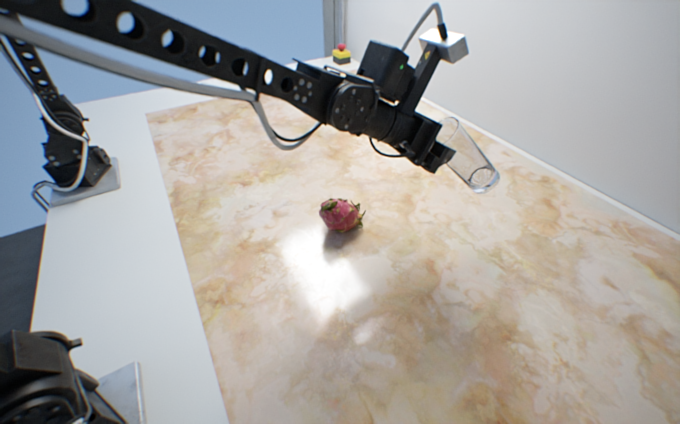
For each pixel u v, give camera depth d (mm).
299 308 554
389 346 505
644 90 656
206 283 591
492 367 482
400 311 551
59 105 682
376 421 429
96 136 990
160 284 590
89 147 793
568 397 452
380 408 441
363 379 469
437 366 483
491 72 941
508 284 593
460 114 1100
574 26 721
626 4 632
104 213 731
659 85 633
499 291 582
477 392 457
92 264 623
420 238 678
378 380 468
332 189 800
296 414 435
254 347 503
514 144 961
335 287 586
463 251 652
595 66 714
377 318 541
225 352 497
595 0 672
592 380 469
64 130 670
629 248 660
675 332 525
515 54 860
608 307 559
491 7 870
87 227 697
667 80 621
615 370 480
